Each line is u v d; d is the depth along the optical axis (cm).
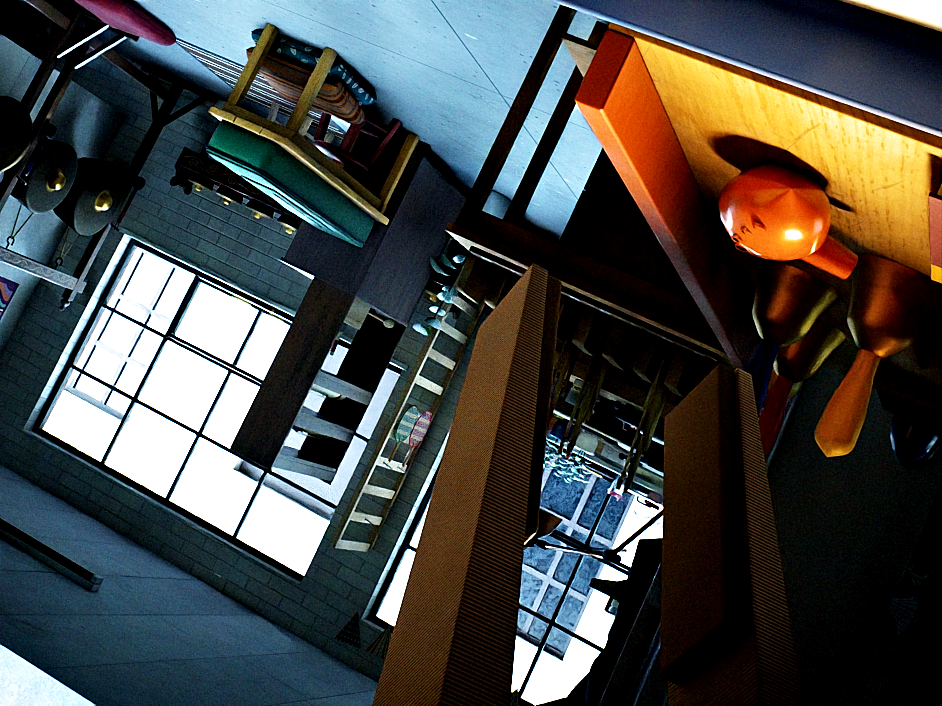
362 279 724.8
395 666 12.6
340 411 795.1
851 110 70.6
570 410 421.6
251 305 919.5
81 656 595.6
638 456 351.3
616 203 402.3
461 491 13.6
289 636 828.3
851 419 94.7
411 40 532.9
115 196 918.7
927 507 317.7
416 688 11.8
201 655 690.8
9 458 920.2
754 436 15.3
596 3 47.6
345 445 788.8
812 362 129.4
